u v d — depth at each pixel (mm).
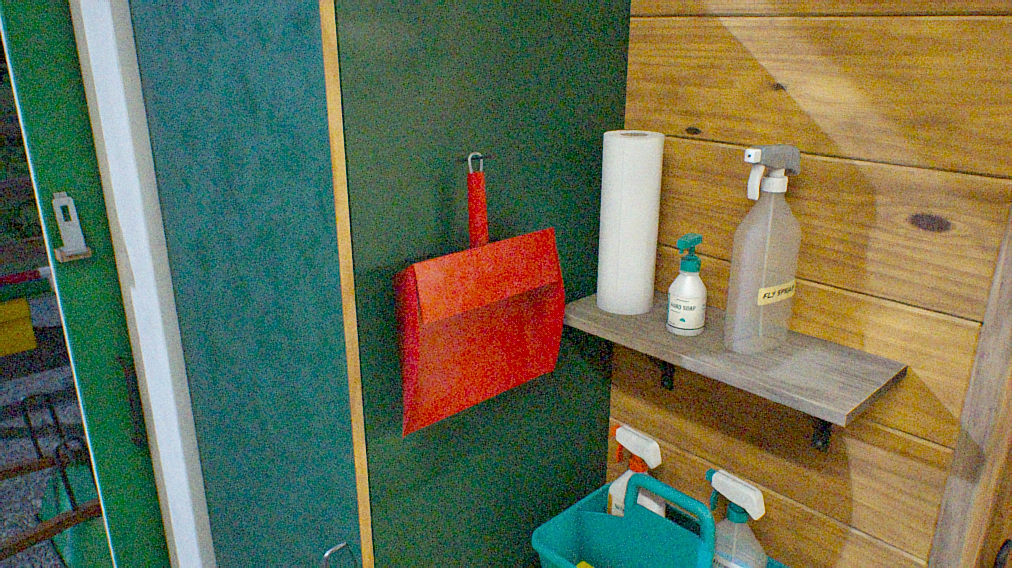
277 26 919
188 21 1101
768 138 1095
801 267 1103
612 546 1306
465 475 1204
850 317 1067
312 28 863
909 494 1064
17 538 2369
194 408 1497
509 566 1347
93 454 1647
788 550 1233
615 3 1184
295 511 1237
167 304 1432
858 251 1037
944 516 1034
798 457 1180
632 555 1274
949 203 941
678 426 1342
